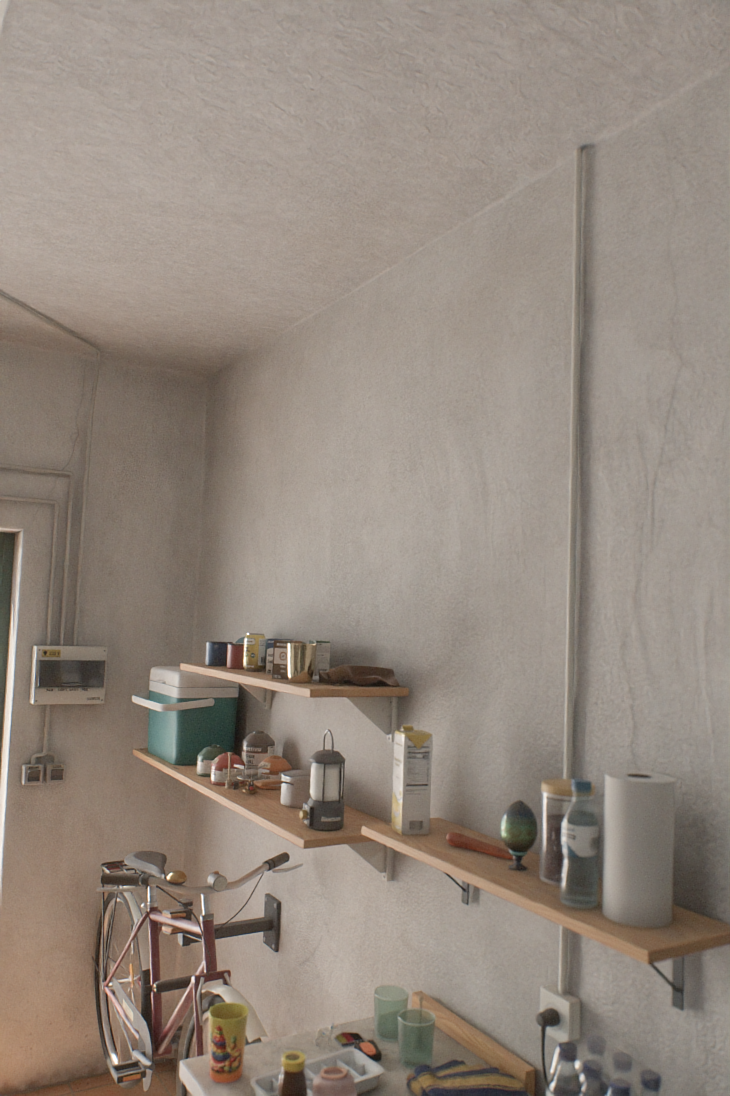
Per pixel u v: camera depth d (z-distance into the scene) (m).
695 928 1.389
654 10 1.419
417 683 2.246
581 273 1.831
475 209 2.142
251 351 3.372
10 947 3.259
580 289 1.831
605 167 1.790
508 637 1.949
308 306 2.863
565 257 1.878
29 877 3.306
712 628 1.493
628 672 1.646
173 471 3.674
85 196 2.148
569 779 1.684
